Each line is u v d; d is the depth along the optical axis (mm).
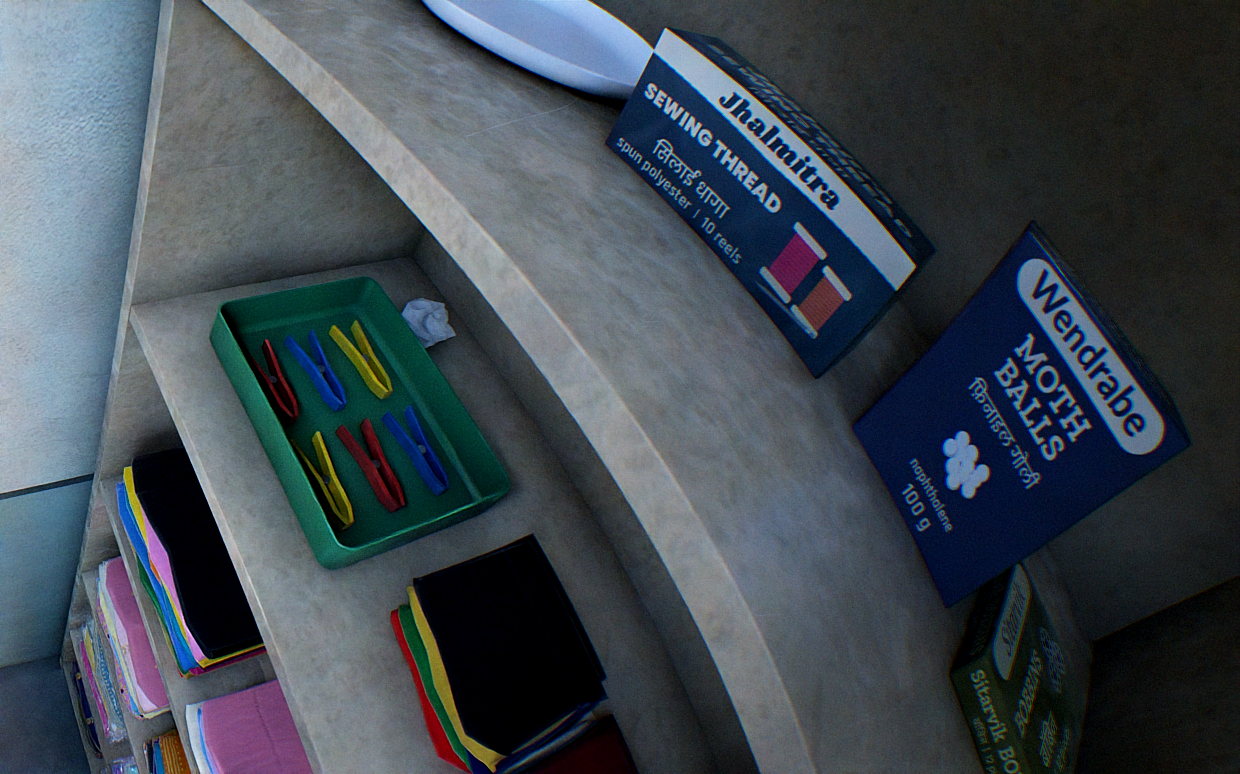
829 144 132
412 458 456
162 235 511
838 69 176
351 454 463
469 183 197
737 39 238
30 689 1668
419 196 208
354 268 595
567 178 202
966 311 74
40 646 1607
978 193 104
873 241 108
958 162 113
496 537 416
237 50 394
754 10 220
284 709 575
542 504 429
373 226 559
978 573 64
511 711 296
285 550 423
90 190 517
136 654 854
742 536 110
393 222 561
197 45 386
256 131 449
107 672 1108
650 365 146
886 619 83
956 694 58
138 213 502
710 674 297
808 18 185
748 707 93
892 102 147
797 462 120
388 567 410
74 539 1069
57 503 944
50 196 513
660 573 352
